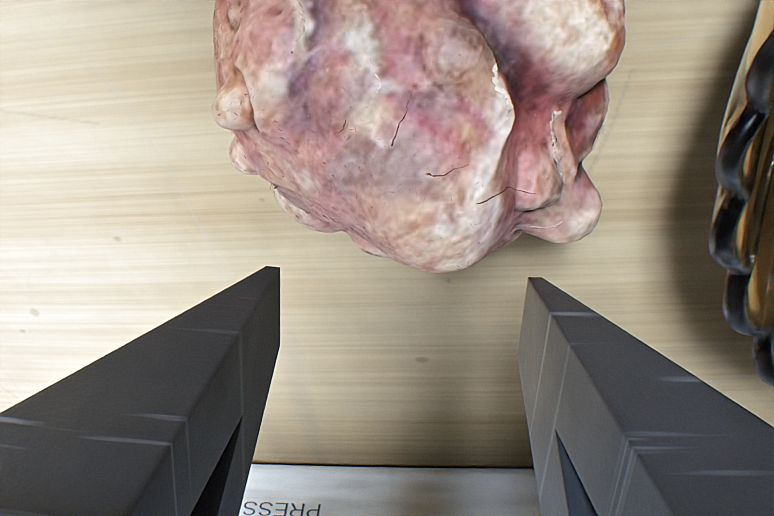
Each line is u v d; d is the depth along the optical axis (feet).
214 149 0.810
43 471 0.246
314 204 0.572
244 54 0.530
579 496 0.312
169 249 0.895
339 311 0.906
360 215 0.533
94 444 0.259
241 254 0.882
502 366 0.914
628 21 0.663
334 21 0.510
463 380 0.937
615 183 0.755
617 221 0.779
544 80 0.522
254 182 0.825
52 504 0.233
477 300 0.865
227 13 0.557
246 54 0.528
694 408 0.272
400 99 0.505
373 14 0.506
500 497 0.946
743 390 0.877
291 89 0.519
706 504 0.227
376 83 0.505
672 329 0.844
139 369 0.300
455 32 0.498
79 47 0.768
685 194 0.748
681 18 0.653
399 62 0.503
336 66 0.508
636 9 0.656
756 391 0.875
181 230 0.876
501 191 0.511
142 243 0.896
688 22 0.654
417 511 0.956
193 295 0.929
